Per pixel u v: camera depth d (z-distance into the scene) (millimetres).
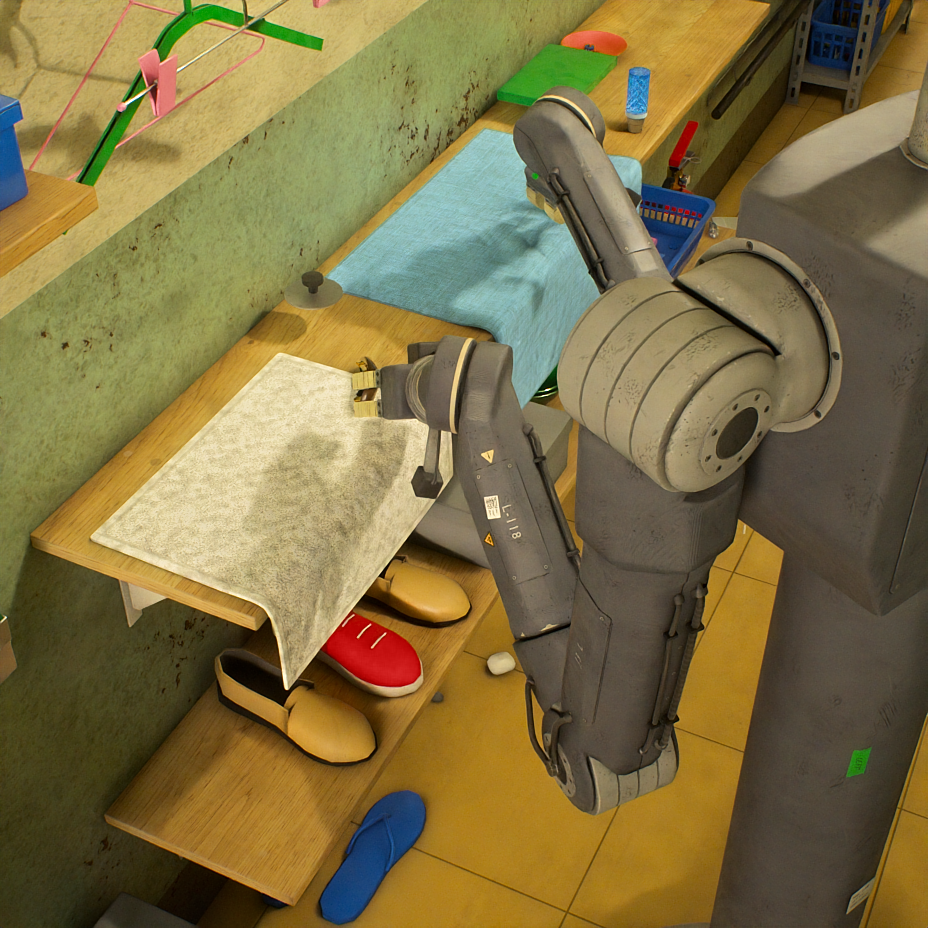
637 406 860
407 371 1352
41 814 1580
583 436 923
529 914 2050
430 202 1939
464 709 2352
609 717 1120
